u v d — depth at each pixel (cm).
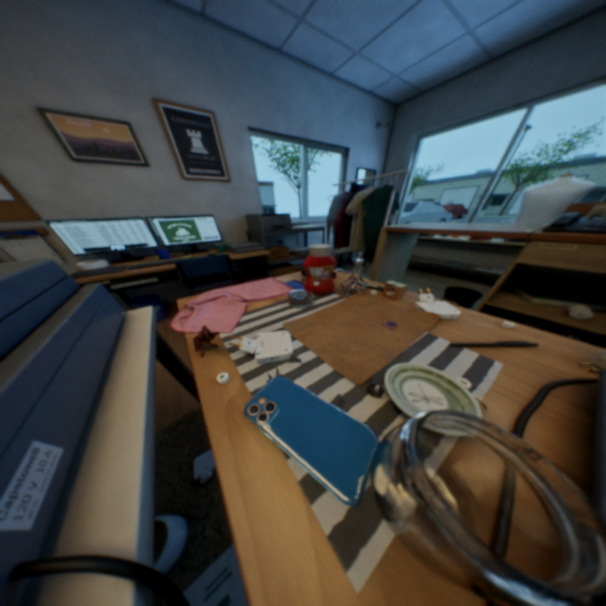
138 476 16.7
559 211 161.8
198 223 167.4
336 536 13.2
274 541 13.1
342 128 213.8
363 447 17.5
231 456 17.9
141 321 42.0
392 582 11.5
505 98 172.3
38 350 19.2
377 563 12.2
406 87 203.9
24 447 14.2
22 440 14.3
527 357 28.0
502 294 119.5
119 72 116.9
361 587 11.4
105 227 136.1
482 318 38.2
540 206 166.5
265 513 14.4
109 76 115.7
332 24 132.1
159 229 153.9
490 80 174.8
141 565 12.2
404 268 194.5
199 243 192.7
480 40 150.0
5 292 22.2
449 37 145.8
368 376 25.0
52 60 103.6
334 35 140.4
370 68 174.5
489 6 124.2
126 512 14.7
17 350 19.2
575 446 17.6
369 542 12.9
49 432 16.4
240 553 12.7
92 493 15.8
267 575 11.9
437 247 266.4
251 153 177.5
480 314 39.6
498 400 22.0
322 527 13.6
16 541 11.6
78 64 108.3
